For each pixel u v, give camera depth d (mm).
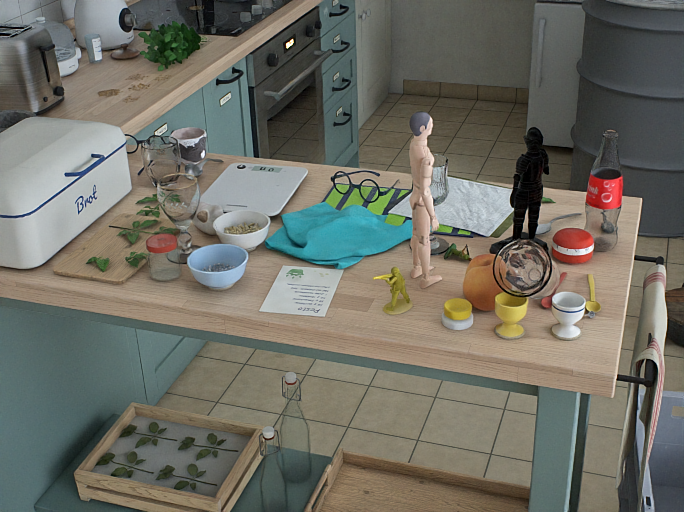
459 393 2775
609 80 3425
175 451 2155
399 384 2823
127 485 2027
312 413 2715
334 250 1624
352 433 2631
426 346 1397
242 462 2077
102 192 1794
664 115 3364
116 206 1851
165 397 2803
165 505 2023
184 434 2207
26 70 2248
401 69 5051
